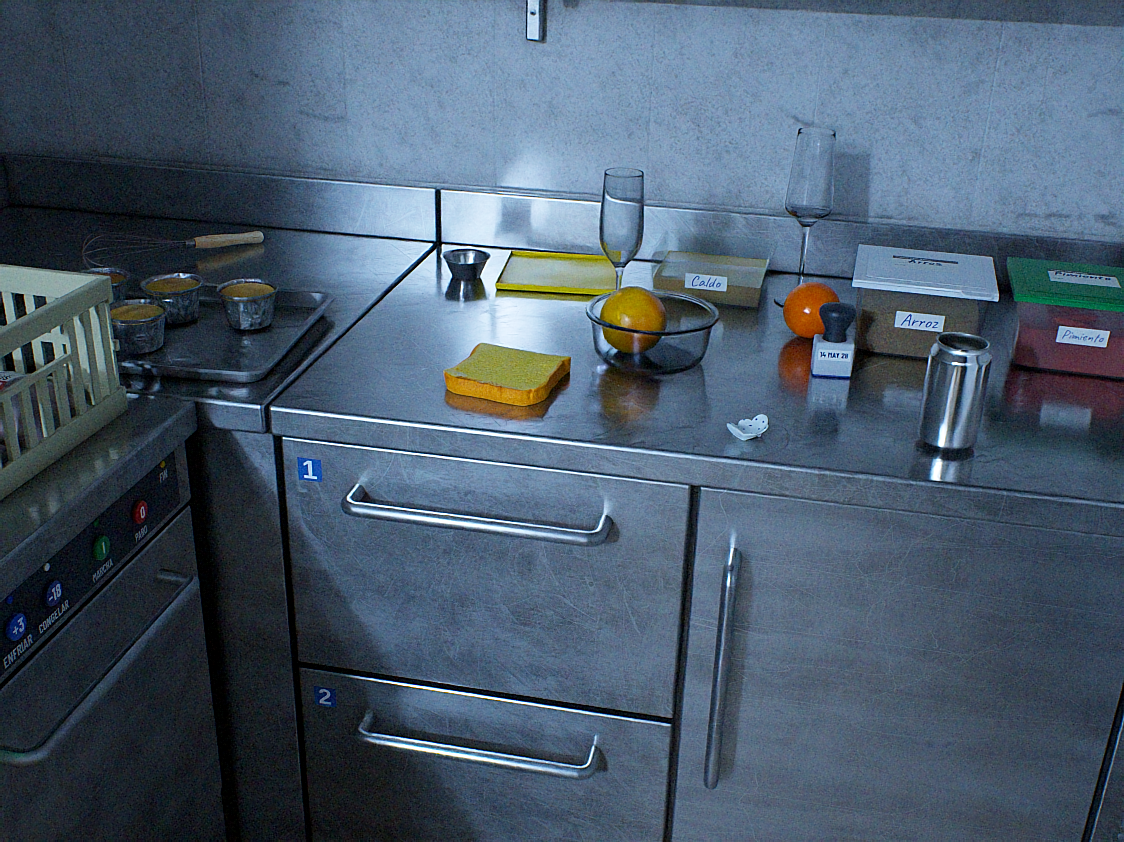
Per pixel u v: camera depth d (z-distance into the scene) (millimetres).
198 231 2055
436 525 1408
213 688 2341
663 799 1570
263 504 1510
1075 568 1326
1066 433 1418
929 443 1366
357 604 1543
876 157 1870
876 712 1452
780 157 1900
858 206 1906
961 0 1758
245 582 1565
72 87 2094
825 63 1831
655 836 1597
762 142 1896
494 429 1386
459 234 2021
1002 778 1453
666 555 1423
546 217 1979
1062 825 1463
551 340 1643
